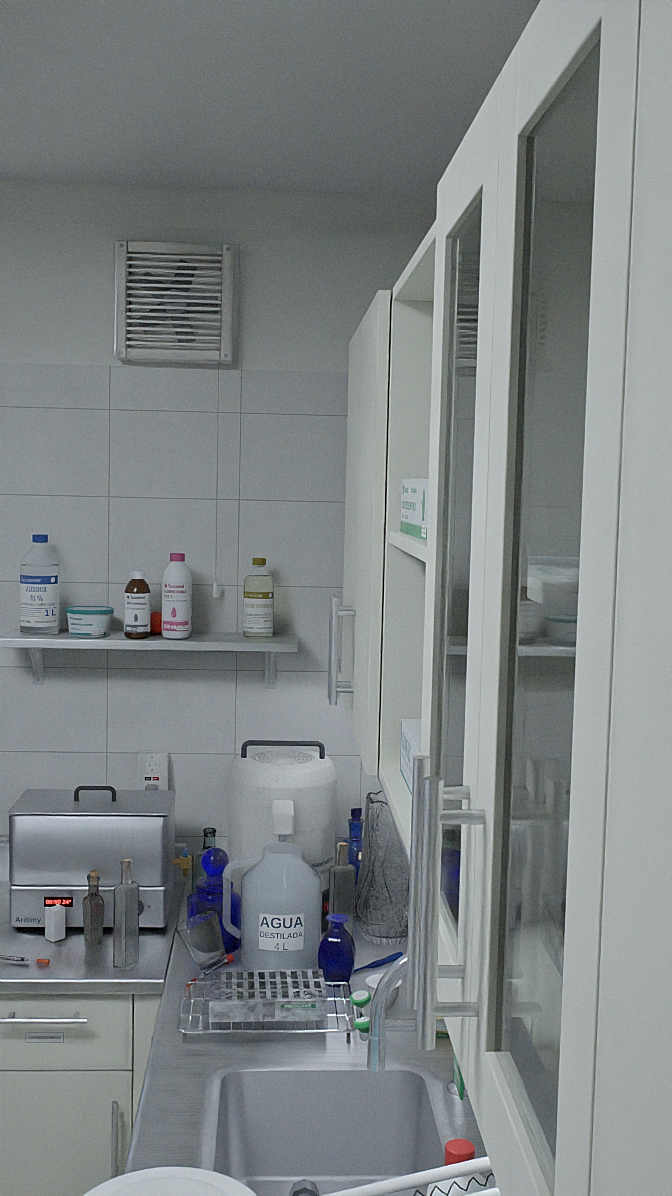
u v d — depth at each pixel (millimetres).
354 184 2661
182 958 2428
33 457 2819
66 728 2876
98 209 2772
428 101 2072
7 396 2804
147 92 2060
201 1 1662
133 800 2642
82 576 2848
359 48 1827
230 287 2741
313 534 2868
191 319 2787
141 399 2820
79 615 2705
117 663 2869
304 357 2832
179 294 2737
